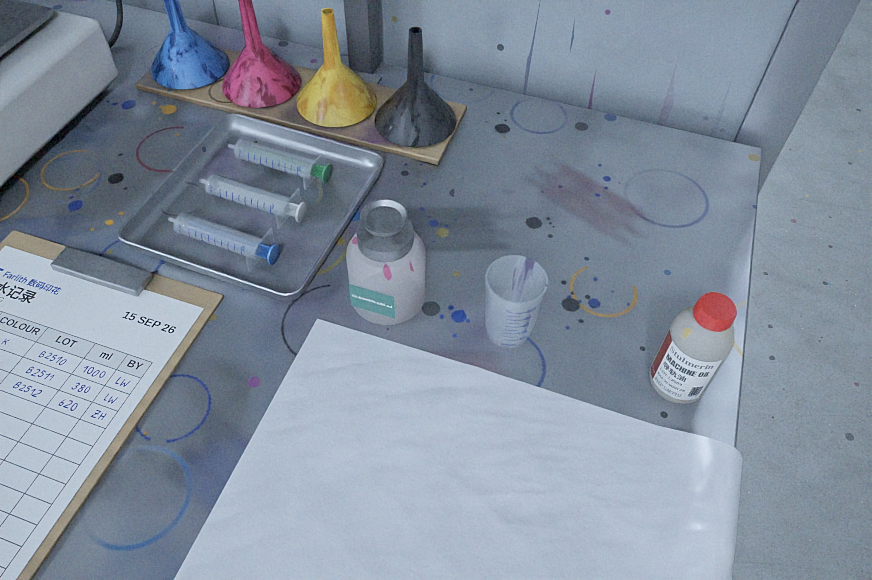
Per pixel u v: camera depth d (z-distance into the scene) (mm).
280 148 750
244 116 756
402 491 519
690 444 542
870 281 1796
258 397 567
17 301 616
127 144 754
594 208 707
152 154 745
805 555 1364
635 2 717
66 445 533
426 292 636
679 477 525
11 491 510
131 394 561
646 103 798
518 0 758
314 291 635
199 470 527
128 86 817
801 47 688
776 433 1525
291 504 511
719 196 721
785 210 1950
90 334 596
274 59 780
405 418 556
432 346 600
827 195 1991
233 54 847
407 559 487
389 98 759
